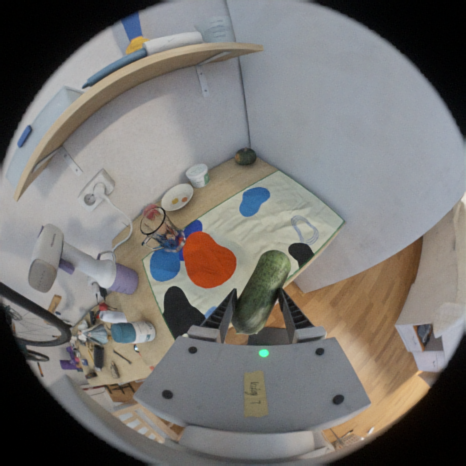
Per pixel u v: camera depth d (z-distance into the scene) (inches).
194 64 6.18
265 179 15.81
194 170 15.52
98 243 14.33
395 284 29.63
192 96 9.83
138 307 10.47
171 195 16.24
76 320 16.74
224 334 4.67
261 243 12.05
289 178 15.47
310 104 7.55
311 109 7.89
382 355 18.42
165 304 10.45
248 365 2.43
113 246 14.61
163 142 12.36
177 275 11.64
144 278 11.89
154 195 16.59
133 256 13.32
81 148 6.07
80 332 10.64
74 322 16.30
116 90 3.66
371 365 18.30
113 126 7.28
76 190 8.17
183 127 12.37
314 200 13.49
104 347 14.55
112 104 5.45
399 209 6.12
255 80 9.03
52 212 6.34
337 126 7.23
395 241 7.52
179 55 3.03
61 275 10.35
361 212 10.22
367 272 35.43
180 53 2.90
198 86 9.10
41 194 4.03
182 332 9.18
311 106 7.64
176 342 3.12
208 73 8.14
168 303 10.48
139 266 12.61
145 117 8.90
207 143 15.79
